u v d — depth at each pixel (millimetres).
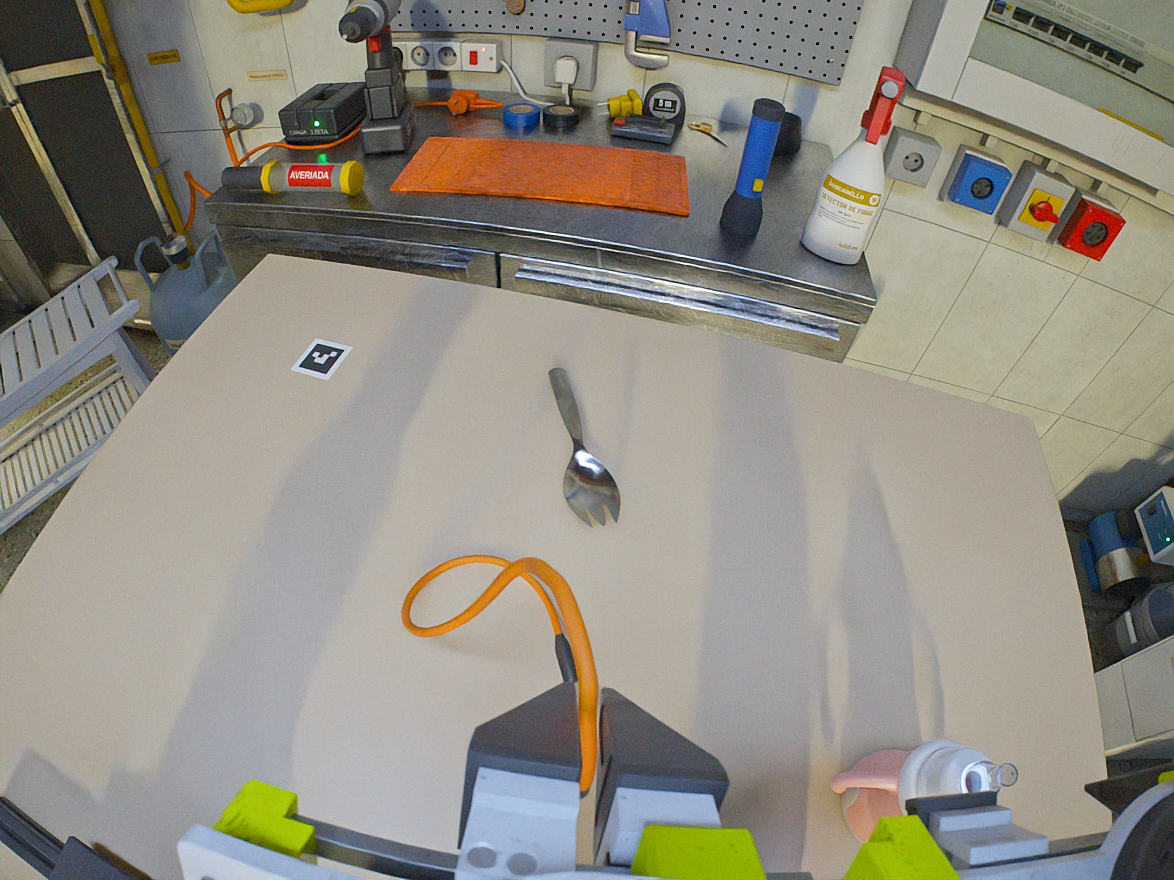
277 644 367
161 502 427
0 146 1163
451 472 472
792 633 400
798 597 419
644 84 918
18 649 325
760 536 451
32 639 333
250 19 888
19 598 351
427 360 550
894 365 1280
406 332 574
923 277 1080
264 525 426
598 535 444
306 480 456
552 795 109
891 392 567
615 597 413
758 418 530
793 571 433
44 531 393
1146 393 1107
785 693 372
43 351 1112
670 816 107
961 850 103
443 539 433
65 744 291
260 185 685
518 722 133
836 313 652
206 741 315
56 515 405
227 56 956
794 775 335
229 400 504
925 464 509
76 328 1159
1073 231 821
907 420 543
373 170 744
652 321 606
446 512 448
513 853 95
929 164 848
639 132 834
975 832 110
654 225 678
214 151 1156
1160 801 85
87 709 310
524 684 368
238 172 677
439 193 703
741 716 361
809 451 509
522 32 853
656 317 724
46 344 1127
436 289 619
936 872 89
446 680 366
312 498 445
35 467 1272
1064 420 1257
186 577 389
